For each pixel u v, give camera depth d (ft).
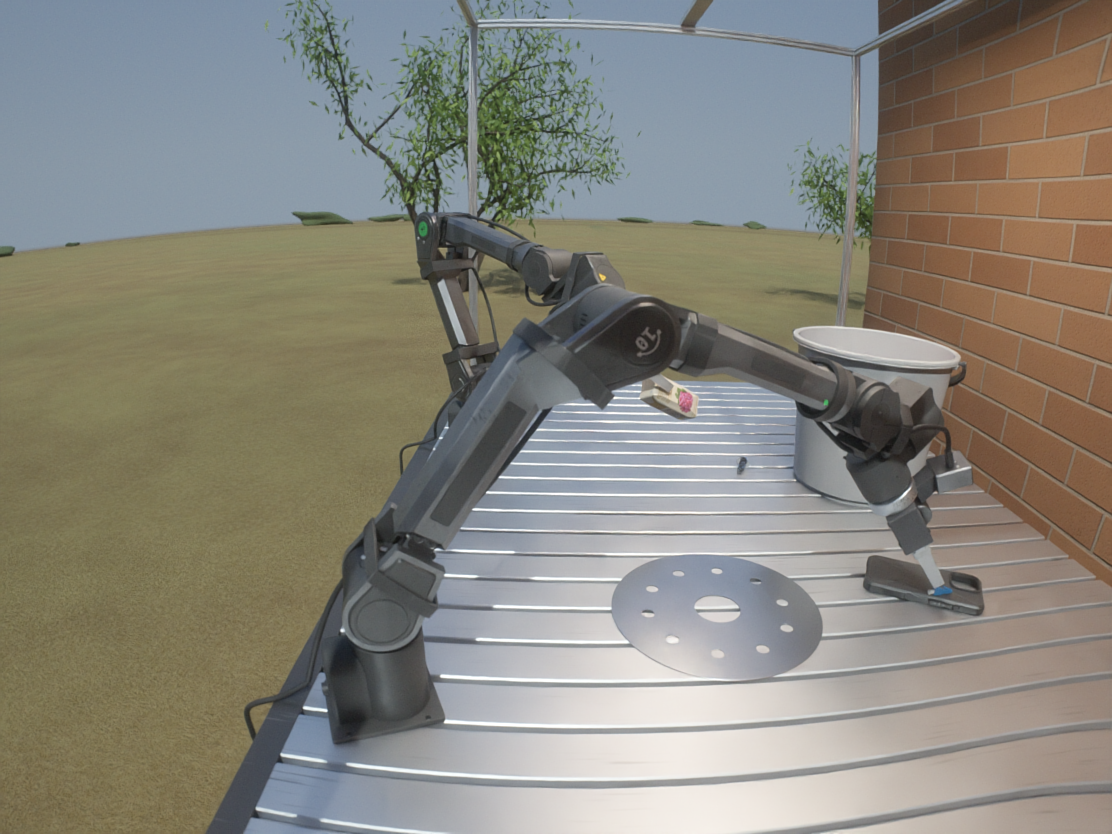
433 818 1.302
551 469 3.391
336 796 1.338
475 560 2.475
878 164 5.081
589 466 3.465
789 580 2.312
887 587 2.170
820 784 1.364
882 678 1.734
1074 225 2.664
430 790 1.386
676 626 2.056
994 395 3.514
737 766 1.455
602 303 1.477
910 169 4.502
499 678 1.812
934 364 2.571
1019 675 1.644
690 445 3.769
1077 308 2.688
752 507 2.950
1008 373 3.358
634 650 1.944
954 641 1.865
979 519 2.739
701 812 1.319
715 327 1.531
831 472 2.969
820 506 2.948
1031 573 2.222
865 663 1.813
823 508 2.926
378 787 1.381
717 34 4.306
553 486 3.178
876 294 5.298
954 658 1.791
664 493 3.107
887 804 1.267
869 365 2.672
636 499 3.040
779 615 2.094
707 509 2.933
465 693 1.741
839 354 2.736
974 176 3.596
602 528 2.752
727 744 1.535
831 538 2.634
